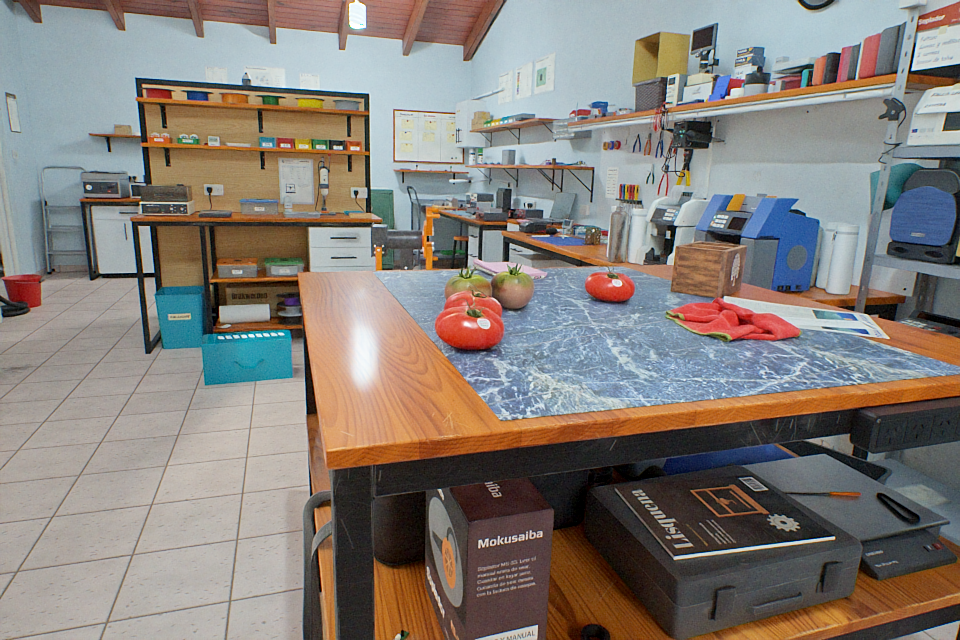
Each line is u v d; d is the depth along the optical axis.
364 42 6.865
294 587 1.749
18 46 5.890
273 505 2.166
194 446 2.597
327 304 1.196
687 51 3.293
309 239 3.989
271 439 2.686
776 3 2.828
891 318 2.301
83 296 5.354
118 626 1.582
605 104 4.134
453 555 0.778
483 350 0.918
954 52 1.783
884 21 2.332
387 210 6.830
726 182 3.172
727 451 1.449
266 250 4.408
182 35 6.313
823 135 2.593
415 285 1.413
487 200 6.413
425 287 1.393
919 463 2.280
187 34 6.324
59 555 1.857
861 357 0.944
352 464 0.594
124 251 6.137
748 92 2.633
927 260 1.910
